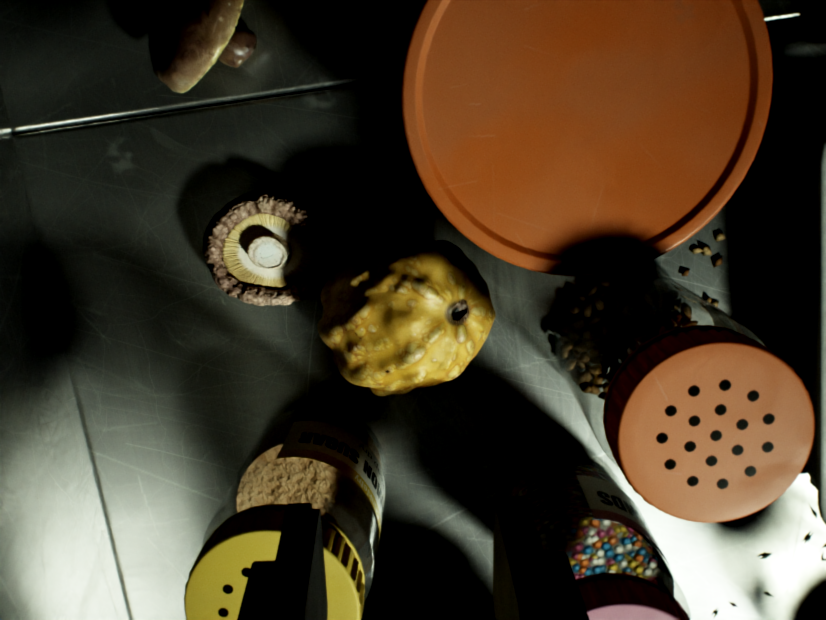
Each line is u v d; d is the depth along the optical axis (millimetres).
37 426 337
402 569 389
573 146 257
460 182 262
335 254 335
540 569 147
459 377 365
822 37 324
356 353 308
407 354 297
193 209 352
